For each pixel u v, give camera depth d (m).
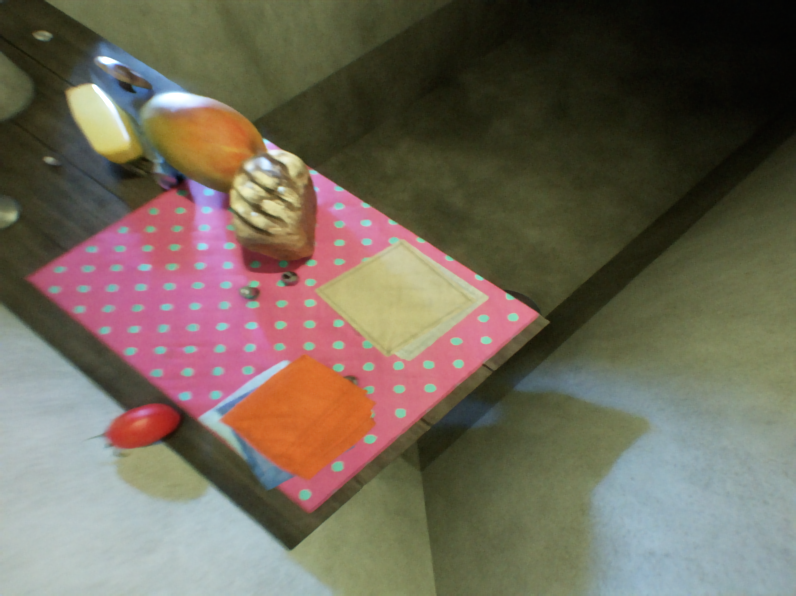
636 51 1.467
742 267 0.502
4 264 0.348
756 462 0.245
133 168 0.357
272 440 0.278
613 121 1.367
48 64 0.418
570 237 1.229
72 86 0.410
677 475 0.281
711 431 0.295
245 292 0.328
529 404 0.615
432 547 0.440
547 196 1.274
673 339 0.464
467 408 0.865
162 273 0.345
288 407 0.286
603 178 1.296
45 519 0.193
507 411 0.660
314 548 0.308
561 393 0.562
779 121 1.212
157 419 0.268
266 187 0.255
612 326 0.658
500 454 0.529
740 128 1.362
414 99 1.366
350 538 0.355
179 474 0.286
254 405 0.282
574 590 0.258
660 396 0.381
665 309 0.560
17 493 0.196
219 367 0.321
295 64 0.879
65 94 0.406
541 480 0.401
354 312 0.333
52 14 0.440
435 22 1.091
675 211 1.139
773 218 0.570
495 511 0.412
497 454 0.536
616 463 0.341
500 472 0.482
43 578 0.169
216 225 0.360
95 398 0.305
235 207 0.263
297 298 0.339
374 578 0.322
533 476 0.419
